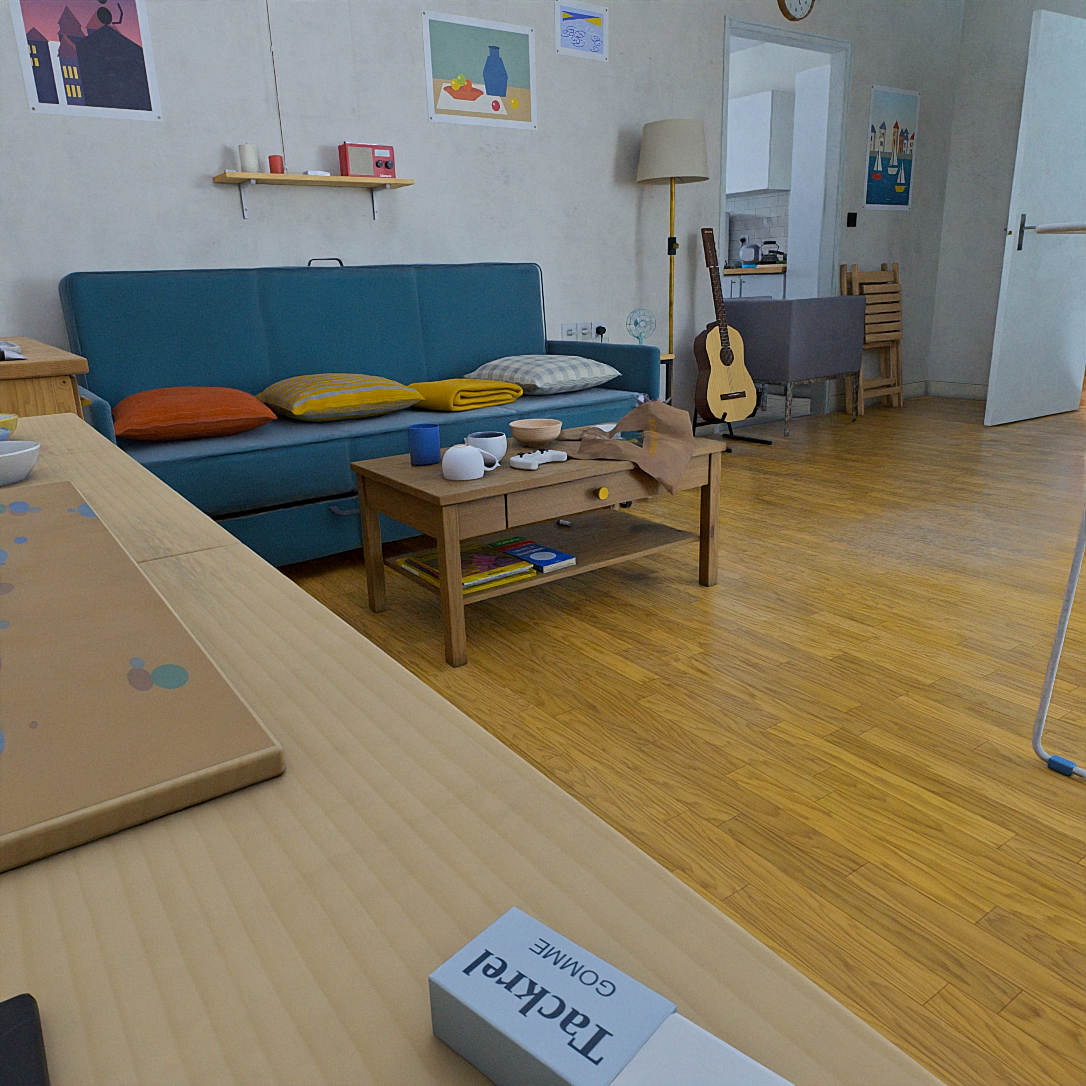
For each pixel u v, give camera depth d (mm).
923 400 5705
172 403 2459
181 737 227
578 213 3944
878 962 1097
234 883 184
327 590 2518
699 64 4155
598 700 1804
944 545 2726
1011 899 1197
